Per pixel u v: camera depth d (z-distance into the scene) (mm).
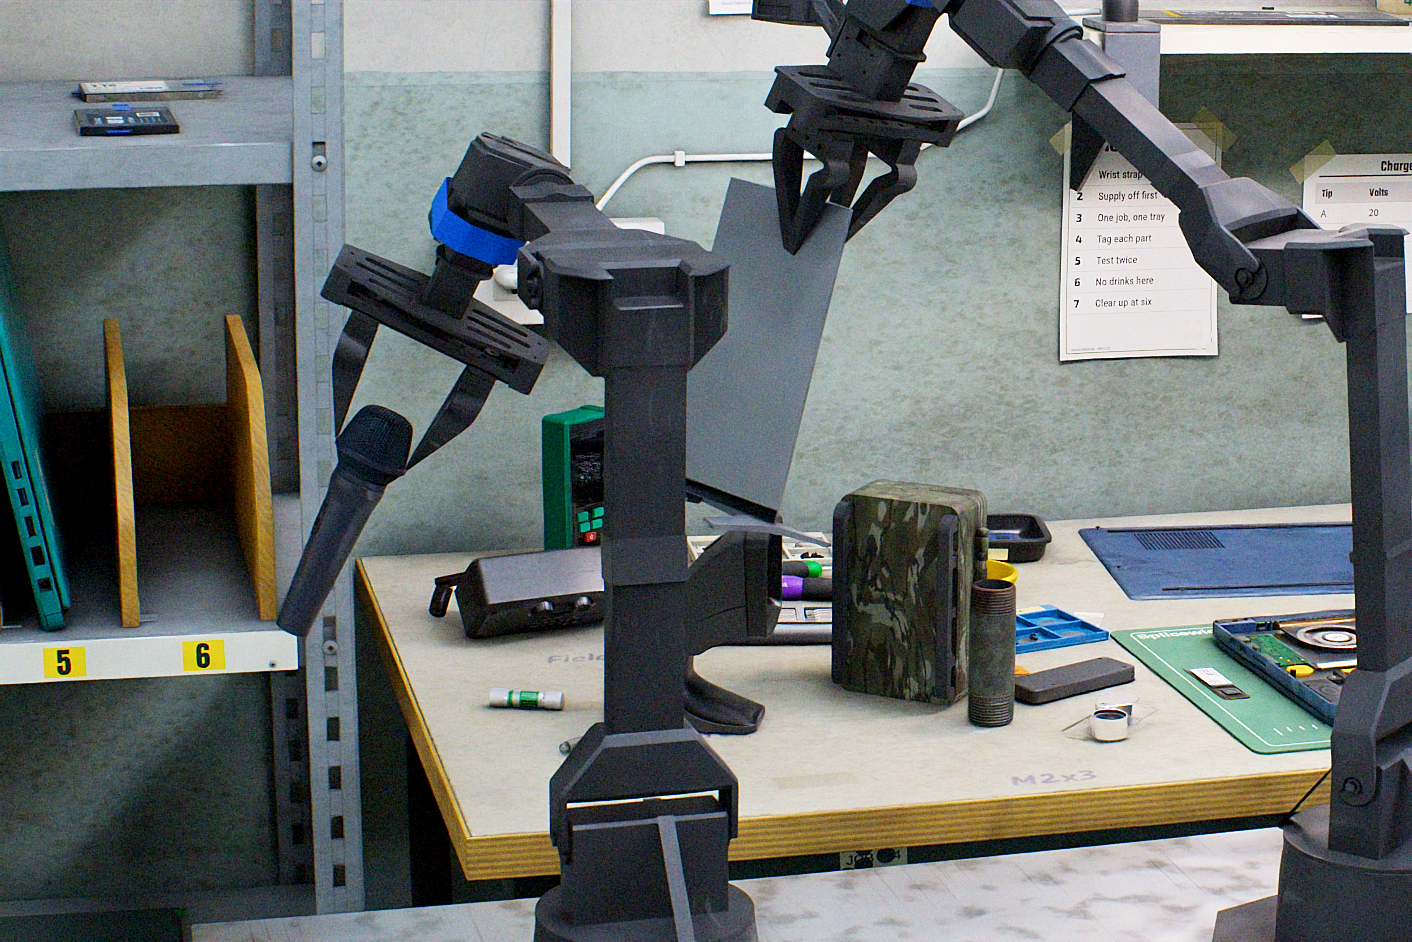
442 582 2464
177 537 2446
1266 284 1836
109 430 2386
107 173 2118
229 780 2646
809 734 2224
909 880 2028
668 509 1686
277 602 2282
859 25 1979
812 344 1989
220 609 2257
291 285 2572
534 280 1697
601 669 2355
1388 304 1845
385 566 2610
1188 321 2856
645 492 1679
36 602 2172
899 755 2186
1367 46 2619
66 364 2535
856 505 2296
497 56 2608
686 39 2658
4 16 2465
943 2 1932
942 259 2771
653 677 1705
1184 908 1995
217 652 2201
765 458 2001
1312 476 2930
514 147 1941
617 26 2637
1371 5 2860
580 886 1709
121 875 2629
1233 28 2603
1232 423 2893
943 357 2789
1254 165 2852
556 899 1750
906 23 1964
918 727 2249
